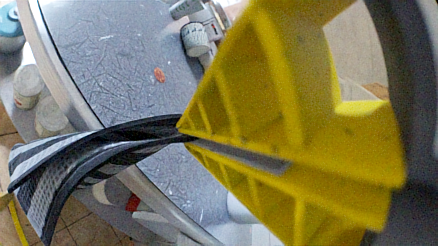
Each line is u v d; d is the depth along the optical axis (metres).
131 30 0.213
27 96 0.300
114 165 0.097
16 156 0.071
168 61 0.318
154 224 0.310
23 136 0.345
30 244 0.300
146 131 0.098
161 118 0.076
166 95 0.283
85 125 0.136
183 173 0.275
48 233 0.053
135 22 0.226
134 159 0.092
